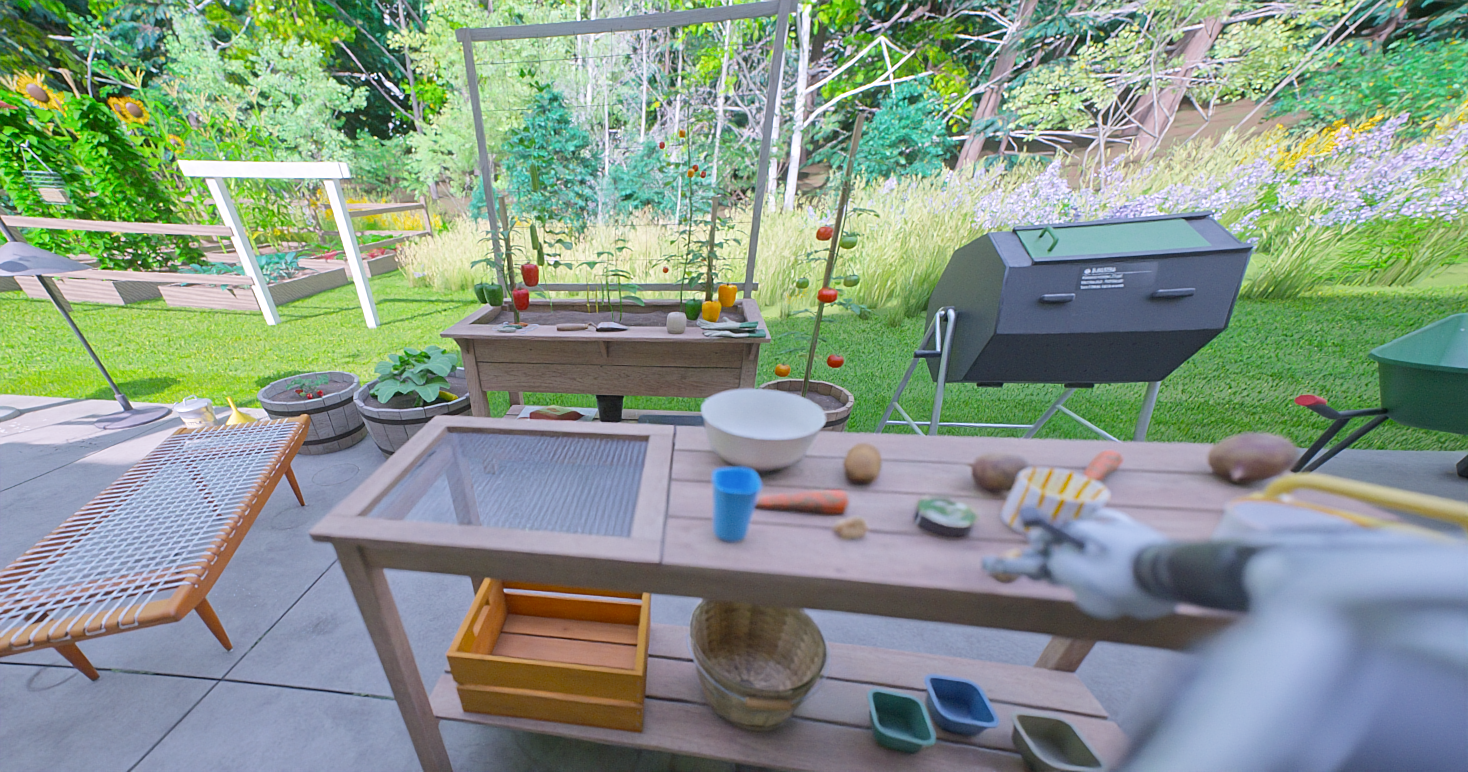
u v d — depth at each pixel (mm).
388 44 22846
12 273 2663
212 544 1511
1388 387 1939
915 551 724
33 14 17855
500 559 802
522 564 800
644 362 2104
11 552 2128
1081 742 1016
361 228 10474
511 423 1143
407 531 802
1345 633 150
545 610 1364
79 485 2568
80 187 6014
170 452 2107
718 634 1245
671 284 2466
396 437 2496
